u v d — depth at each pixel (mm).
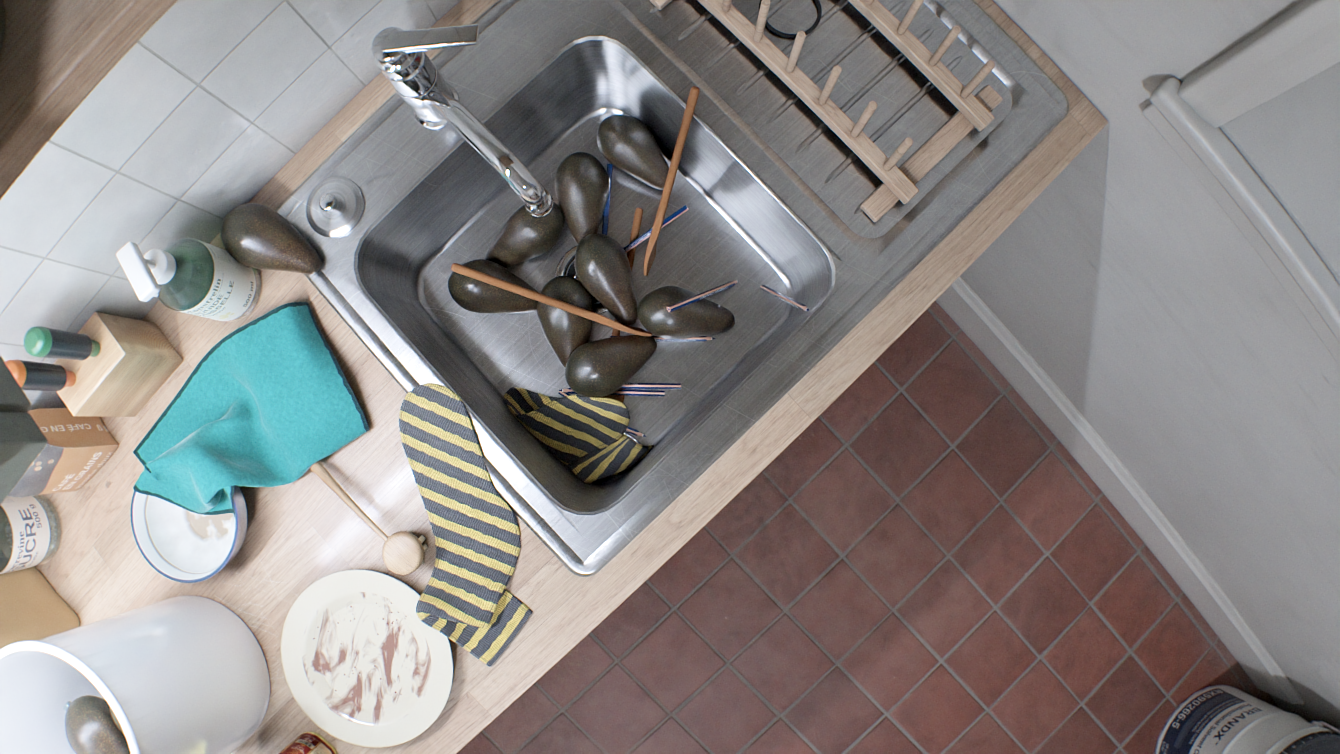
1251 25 606
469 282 972
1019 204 876
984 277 1514
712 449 861
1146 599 1756
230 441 833
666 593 1754
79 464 810
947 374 1772
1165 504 1547
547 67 882
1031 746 1743
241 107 734
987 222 875
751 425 864
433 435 858
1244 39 624
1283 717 1484
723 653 1750
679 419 1035
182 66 624
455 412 859
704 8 886
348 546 860
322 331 868
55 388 715
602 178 998
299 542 860
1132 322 1173
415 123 874
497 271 987
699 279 1042
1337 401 857
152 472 792
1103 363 1354
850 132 849
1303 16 532
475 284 972
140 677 638
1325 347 816
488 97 875
